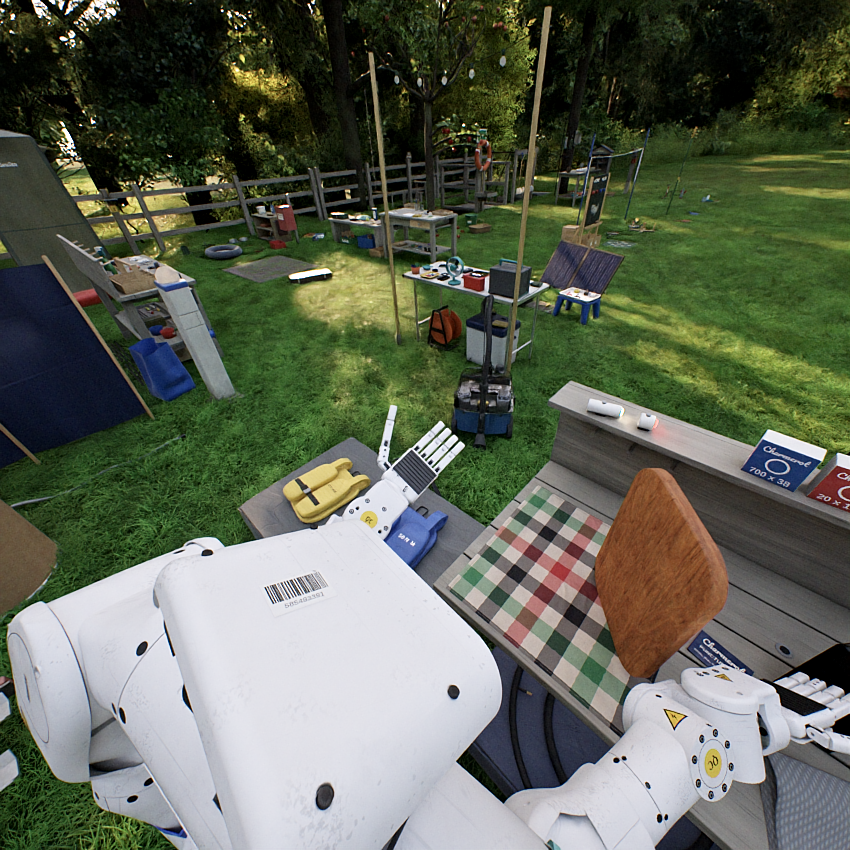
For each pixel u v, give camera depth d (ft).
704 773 1.446
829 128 62.737
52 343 7.776
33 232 15.741
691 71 67.304
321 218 31.333
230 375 11.208
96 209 41.444
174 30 25.606
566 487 3.693
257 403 9.856
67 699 0.811
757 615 2.681
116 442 8.851
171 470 8.035
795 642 2.542
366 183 33.334
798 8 61.081
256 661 0.389
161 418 9.585
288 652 0.410
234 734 0.332
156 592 0.486
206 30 26.637
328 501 5.567
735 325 12.437
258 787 0.303
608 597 2.641
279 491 6.132
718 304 13.560
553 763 3.582
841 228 21.649
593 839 1.294
